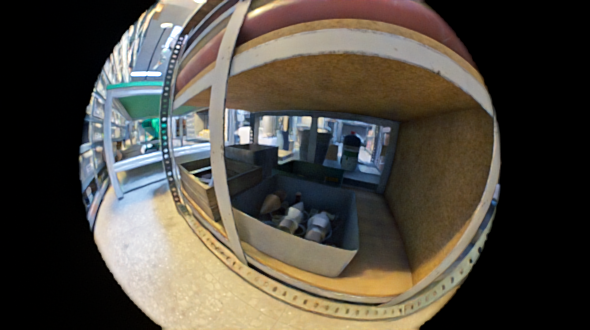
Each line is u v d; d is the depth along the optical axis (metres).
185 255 0.210
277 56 0.085
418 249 0.121
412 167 0.256
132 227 0.160
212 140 0.148
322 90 0.237
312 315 0.120
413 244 0.146
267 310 0.131
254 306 0.136
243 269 0.214
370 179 0.536
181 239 0.259
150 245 0.162
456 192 0.070
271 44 0.083
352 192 0.293
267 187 0.343
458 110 0.058
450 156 0.098
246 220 0.189
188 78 0.197
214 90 0.128
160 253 0.164
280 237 0.164
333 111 0.472
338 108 0.398
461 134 0.063
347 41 0.057
